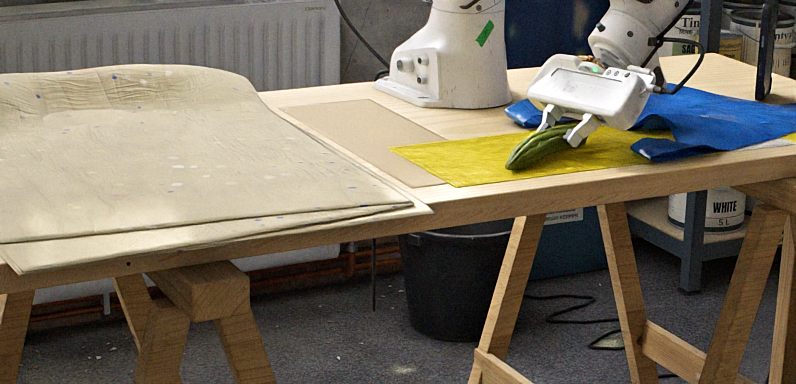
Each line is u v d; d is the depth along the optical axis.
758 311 3.710
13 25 2.928
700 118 2.217
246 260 3.398
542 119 2.106
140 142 1.998
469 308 3.363
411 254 3.340
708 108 2.349
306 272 3.598
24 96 2.072
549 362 3.334
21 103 2.056
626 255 2.801
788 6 4.015
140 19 3.079
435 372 3.242
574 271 3.857
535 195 1.942
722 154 2.151
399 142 2.097
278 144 2.029
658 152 2.081
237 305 1.679
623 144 2.159
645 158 2.100
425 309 3.382
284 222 1.728
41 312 3.271
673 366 2.818
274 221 1.730
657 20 2.101
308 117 2.190
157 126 2.075
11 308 2.157
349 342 3.359
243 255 1.730
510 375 2.612
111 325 3.350
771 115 2.363
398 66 2.330
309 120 2.175
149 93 2.174
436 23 2.282
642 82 2.040
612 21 2.088
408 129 2.163
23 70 2.969
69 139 1.991
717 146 2.173
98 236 1.645
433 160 2.021
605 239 2.789
